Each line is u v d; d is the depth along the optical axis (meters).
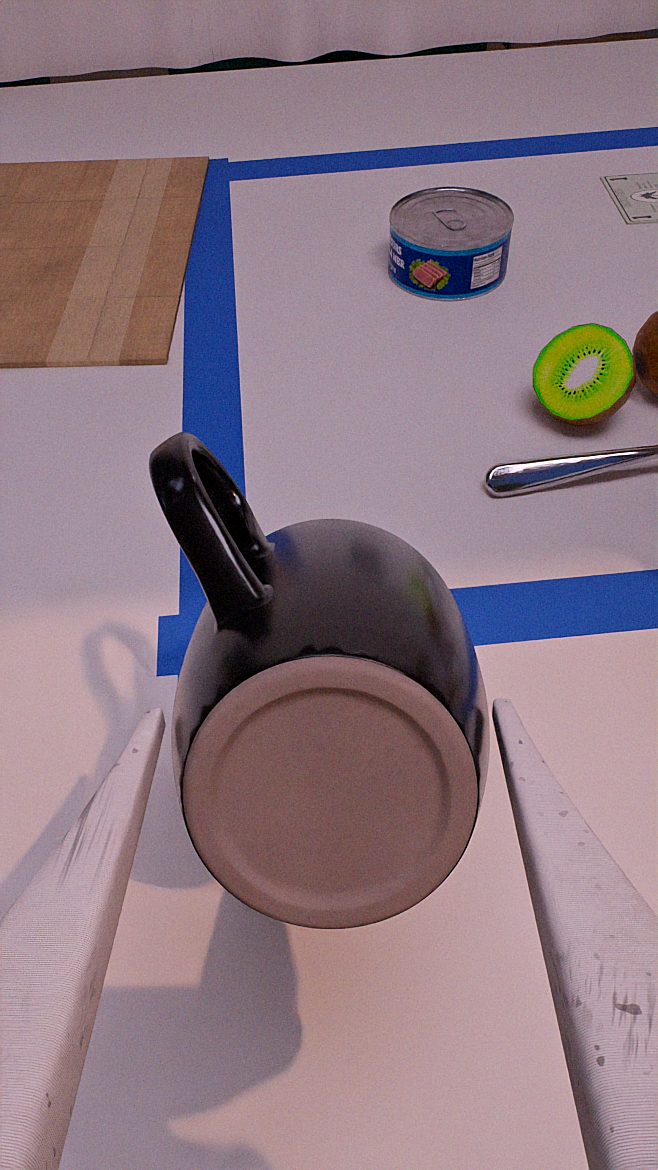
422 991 0.309
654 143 0.736
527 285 0.602
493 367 0.543
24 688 0.400
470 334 0.567
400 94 0.824
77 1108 0.290
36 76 0.887
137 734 0.183
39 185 0.720
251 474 0.488
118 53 0.881
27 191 0.714
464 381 0.535
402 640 0.173
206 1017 0.306
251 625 0.180
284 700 0.164
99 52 0.880
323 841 0.171
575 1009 0.123
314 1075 0.293
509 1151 0.277
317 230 0.663
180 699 0.187
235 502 0.243
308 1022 0.304
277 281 0.618
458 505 0.466
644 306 0.580
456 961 0.315
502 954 0.316
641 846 0.340
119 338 0.572
